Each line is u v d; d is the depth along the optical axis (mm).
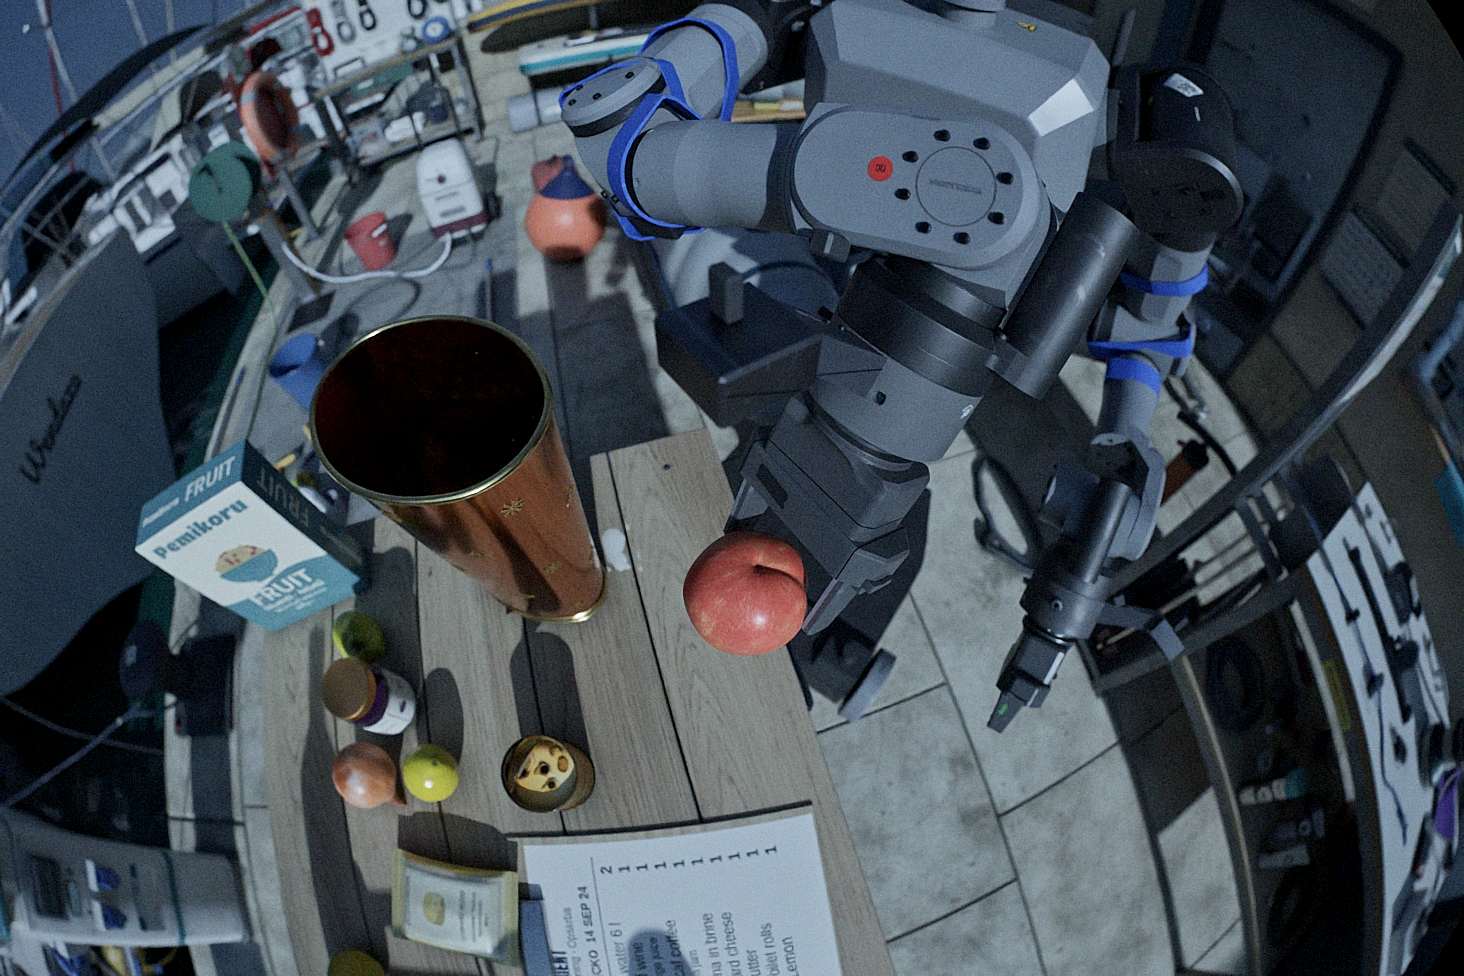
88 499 1963
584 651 574
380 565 636
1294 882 484
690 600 333
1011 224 161
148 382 2705
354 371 400
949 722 1258
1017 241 165
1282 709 745
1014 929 922
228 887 896
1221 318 2104
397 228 2746
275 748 498
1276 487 1535
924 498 1424
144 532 368
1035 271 217
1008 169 154
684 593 346
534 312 2163
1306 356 1302
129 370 2471
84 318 1921
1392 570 453
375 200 3050
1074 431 1731
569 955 392
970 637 1375
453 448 529
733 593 316
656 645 575
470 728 527
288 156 2229
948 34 286
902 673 1341
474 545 371
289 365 1902
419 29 2677
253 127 1862
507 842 458
